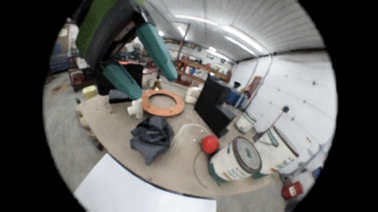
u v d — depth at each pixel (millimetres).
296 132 588
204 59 7038
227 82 6841
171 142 212
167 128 190
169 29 4192
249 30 1568
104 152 372
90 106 142
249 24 1285
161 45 58
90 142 319
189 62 2986
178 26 3362
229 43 3538
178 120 311
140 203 82
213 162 162
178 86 2943
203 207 119
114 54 60
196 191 105
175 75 86
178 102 400
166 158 162
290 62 920
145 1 1096
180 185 111
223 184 126
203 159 192
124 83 79
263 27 997
